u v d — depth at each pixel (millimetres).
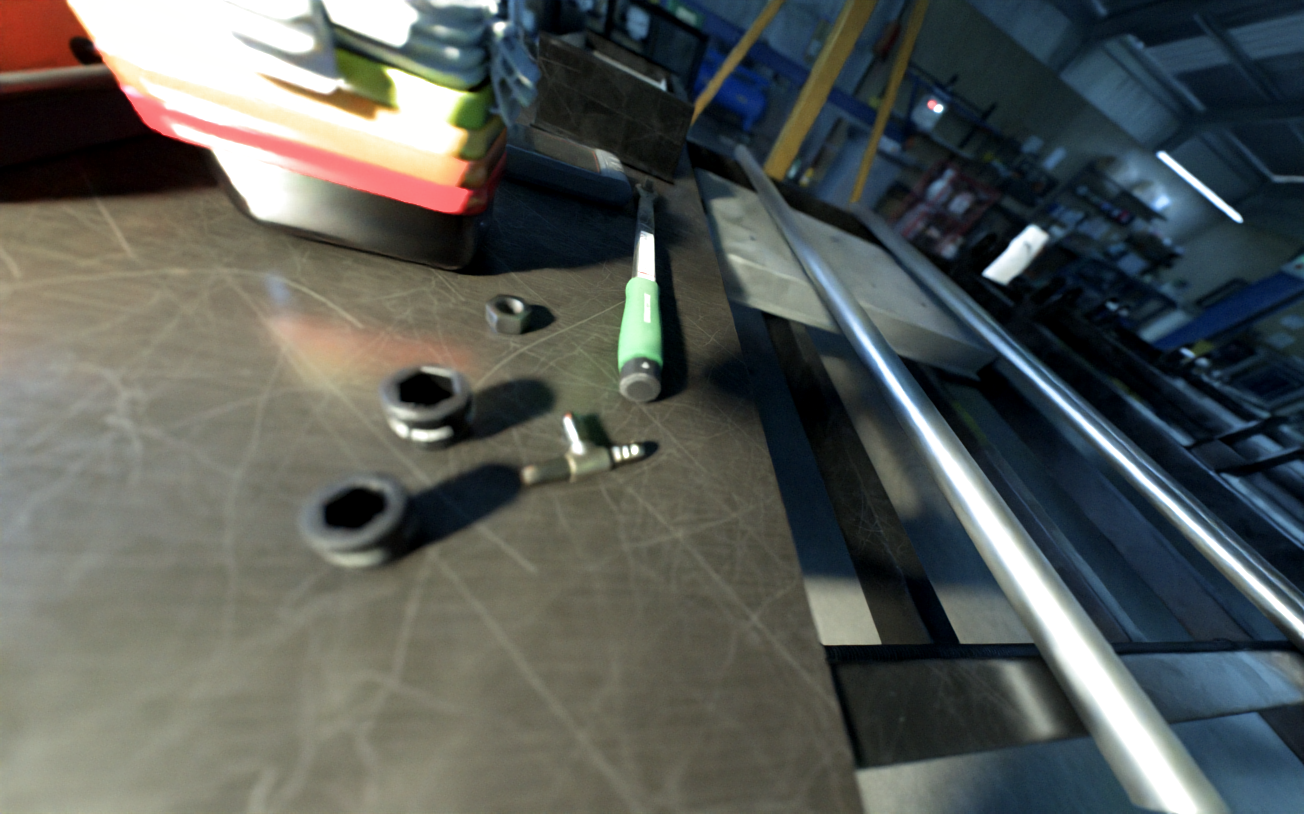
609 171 493
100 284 189
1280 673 383
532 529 187
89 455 144
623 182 490
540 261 354
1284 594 445
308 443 176
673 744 152
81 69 213
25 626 113
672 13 2229
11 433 140
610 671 160
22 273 179
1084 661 250
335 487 136
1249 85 4983
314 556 149
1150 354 1832
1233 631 661
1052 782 780
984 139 5662
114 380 164
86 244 200
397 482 145
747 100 4787
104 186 229
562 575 178
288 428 177
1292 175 6290
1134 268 7266
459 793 123
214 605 130
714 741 157
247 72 175
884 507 510
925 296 1101
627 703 155
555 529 192
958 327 1002
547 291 326
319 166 208
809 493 1083
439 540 169
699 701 165
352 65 178
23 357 157
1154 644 497
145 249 211
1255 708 332
